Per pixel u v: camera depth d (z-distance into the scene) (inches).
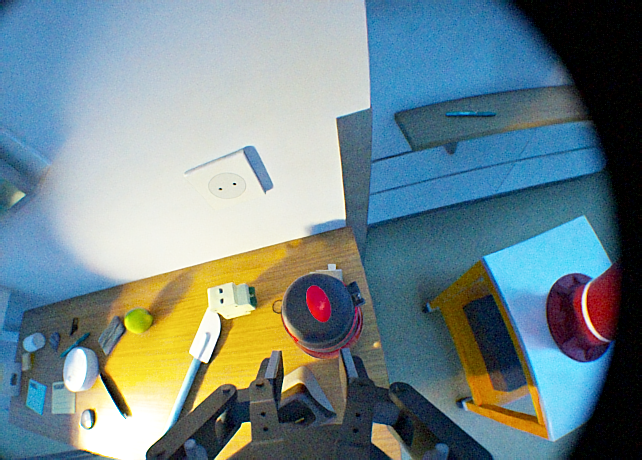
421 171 32.83
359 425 3.39
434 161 30.93
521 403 28.44
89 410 19.91
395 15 15.11
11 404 25.44
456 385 33.84
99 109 8.14
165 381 18.52
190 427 4.00
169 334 19.96
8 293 22.55
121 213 14.12
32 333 28.21
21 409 24.26
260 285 18.55
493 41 15.32
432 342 37.66
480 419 30.44
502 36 14.61
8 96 6.63
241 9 5.84
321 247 17.85
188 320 19.77
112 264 20.18
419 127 22.21
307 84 8.23
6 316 33.74
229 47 6.87
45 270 19.93
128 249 18.14
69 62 6.32
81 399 21.07
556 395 13.26
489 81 19.24
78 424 20.16
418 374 36.79
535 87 18.30
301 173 12.57
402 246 45.25
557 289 15.50
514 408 28.69
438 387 34.86
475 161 30.63
